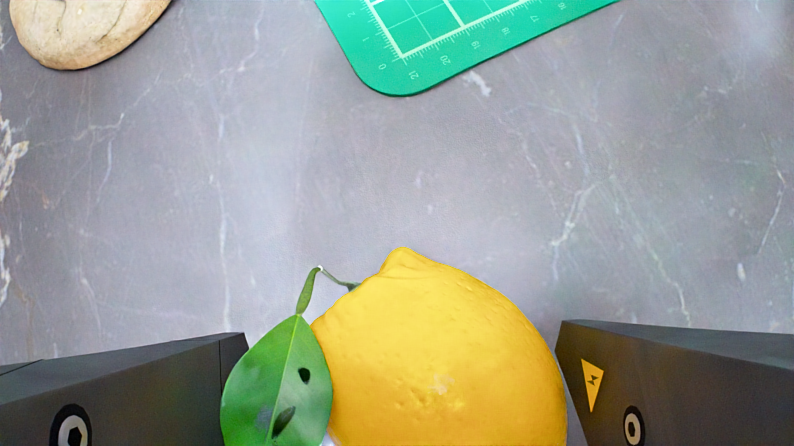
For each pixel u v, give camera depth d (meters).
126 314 0.154
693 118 0.158
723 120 0.158
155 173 0.163
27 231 0.162
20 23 0.159
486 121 0.161
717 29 0.165
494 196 0.156
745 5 0.167
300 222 0.158
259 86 0.167
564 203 0.155
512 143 0.159
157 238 0.159
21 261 0.160
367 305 0.101
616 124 0.159
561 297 0.149
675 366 0.061
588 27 0.167
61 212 0.163
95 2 0.157
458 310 0.100
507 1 0.167
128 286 0.156
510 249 0.153
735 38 0.164
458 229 0.155
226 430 0.090
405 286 0.105
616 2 0.168
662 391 0.064
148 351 0.076
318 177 0.160
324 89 0.166
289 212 0.158
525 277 0.151
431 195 0.157
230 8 0.175
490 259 0.153
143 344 0.152
